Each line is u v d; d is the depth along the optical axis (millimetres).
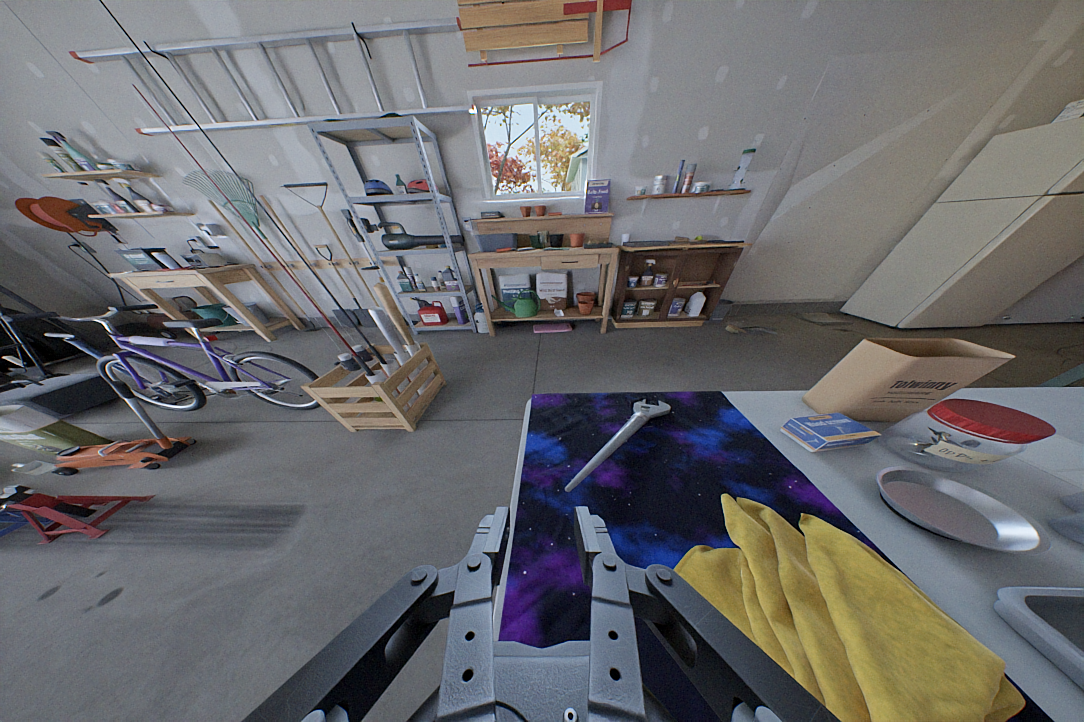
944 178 1979
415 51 1594
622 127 1816
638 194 2015
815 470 328
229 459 1265
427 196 1851
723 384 1672
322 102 1761
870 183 2007
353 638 71
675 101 1721
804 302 2755
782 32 1512
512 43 1501
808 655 178
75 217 2177
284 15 1509
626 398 476
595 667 61
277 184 2104
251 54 1617
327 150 1943
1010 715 161
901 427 371
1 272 2413
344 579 799
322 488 1096
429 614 89
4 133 1915
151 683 625
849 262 2440
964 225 1916
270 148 1942
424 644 665
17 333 1500
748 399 464
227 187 2126
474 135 1864
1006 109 1712
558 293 2543
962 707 156
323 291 2790
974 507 269
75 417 1639
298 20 1520
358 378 1454
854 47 1545
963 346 342
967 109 1713
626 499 303
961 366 315
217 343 2763
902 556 242
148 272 2183
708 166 1960
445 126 1833
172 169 2048
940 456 339
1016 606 189
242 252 2508
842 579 212
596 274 2585
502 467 1155
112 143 1942
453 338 2608
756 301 2759
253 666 643
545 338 2506
